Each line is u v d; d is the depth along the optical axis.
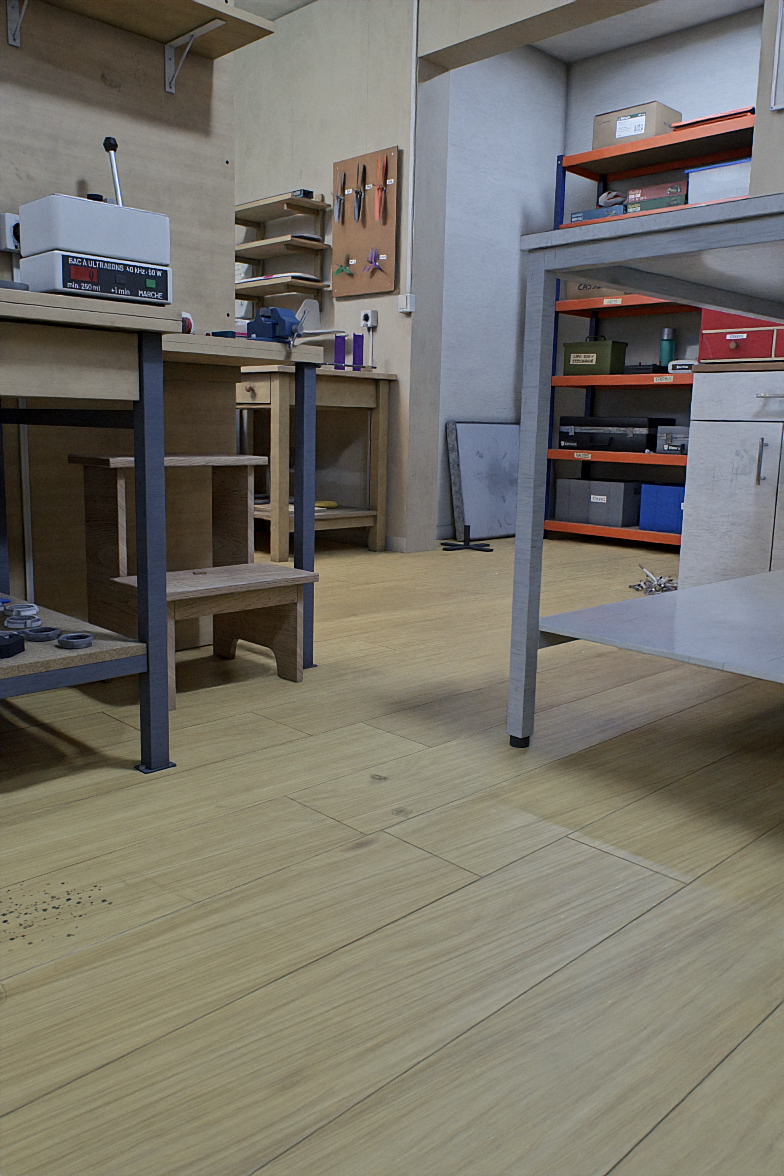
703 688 2.145
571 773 1.598
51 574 2.103
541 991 0.979
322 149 4.391
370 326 4.252
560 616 1.767
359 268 4.249
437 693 2.054
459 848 1.304
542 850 1.305
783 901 1.179
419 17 3.893
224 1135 0.772
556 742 1.753
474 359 4.793
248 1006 0.942
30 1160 0.741
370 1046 0.886
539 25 3.582
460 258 4.620
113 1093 0.816
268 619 2.163
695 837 1.358
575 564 4.038
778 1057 0.884
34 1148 0.753
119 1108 0.799
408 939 1.072
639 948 1.064
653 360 4.818
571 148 5.037
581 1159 0.755
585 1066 0.865
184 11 1.950
